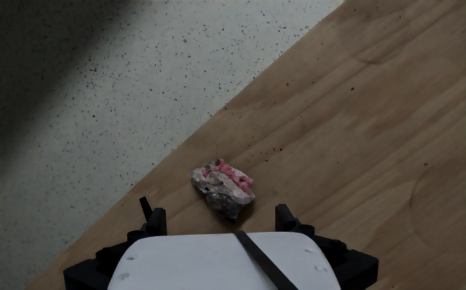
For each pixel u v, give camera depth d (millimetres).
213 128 347
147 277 139
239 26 1068
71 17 1214
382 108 306
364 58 305
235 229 352
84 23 1202
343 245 199
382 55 301
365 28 302
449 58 287
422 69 294
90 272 177
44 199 1326
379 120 307
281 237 182
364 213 319
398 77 299
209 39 1096
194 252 160
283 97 327
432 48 289
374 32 300
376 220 317
